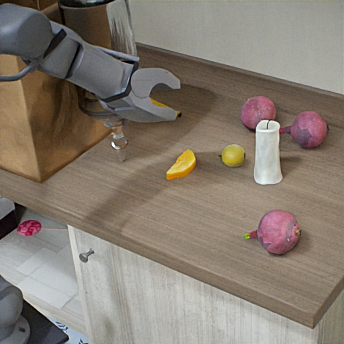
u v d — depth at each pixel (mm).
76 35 1111
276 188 1405
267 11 1548
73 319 1723
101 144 1560
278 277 1204
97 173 1472
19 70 1311
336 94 1544
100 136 1565
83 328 1699
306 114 1481
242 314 1274
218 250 1265
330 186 1402
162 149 1534
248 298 1203
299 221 1320
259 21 1572
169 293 1366
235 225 1319
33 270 1866
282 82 1598
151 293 1399
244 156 1450
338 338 1292
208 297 1304
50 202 1399
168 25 1722
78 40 1116
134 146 1548
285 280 1197
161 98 1712
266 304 1185
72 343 2060
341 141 1529
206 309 1326
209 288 1289
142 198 1397
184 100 1700
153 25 1748
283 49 1574
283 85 1598
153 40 1773
